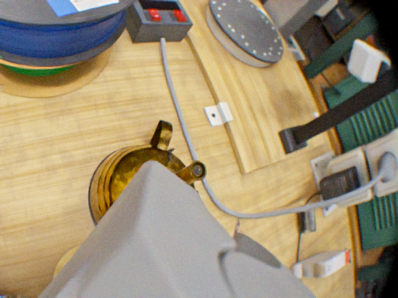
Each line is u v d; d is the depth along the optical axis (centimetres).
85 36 26.3
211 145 37.3
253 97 40.5
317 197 40.1
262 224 35.9
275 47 41.3
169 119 37.0
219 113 38.3
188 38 41.4
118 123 35.3
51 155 32.4
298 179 39.9
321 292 35.3
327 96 54.2
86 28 25.1
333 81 61.6
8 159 31.3
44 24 21.7
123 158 29.6
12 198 30.2
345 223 40.8
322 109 55.8
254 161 36.9
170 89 37.9
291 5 45.6
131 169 28.7
